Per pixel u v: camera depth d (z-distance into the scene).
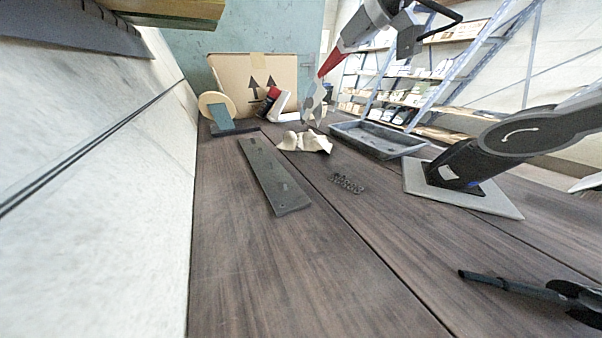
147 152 0.184
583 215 0.202
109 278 0.090
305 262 0.159
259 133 0.463
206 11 0.221
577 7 1.068
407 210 0.213
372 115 2.491
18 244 0.065
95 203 0.102
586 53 1.099
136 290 0.102
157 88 0.318
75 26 0.141
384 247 0.171
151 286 0.113
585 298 0.116
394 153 0.290
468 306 0.129
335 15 2.712
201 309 0.130
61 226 0.080
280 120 0.547
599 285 0.139
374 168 0.300
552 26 1.166
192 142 0.388
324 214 0.210
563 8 1.107
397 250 0.168
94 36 0.163
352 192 0.245
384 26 0.213
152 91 0.293
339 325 0.121
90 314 0.076
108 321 0.081
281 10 0.751
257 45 0.826
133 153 0.159
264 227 0.194
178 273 0.144
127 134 0.164
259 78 0.509
